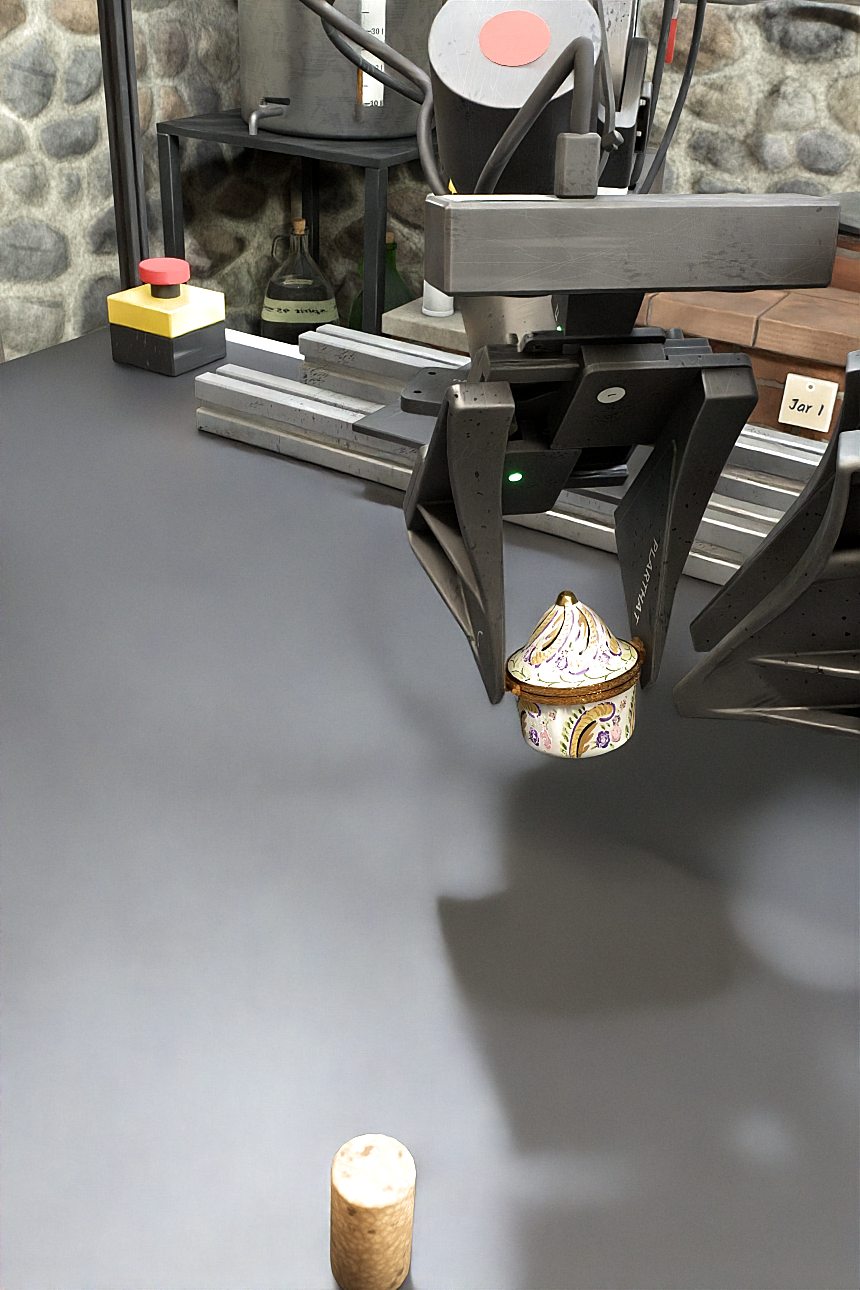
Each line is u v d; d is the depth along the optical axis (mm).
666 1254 382
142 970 471
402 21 2573
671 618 716
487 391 404
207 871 518
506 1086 433
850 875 534
